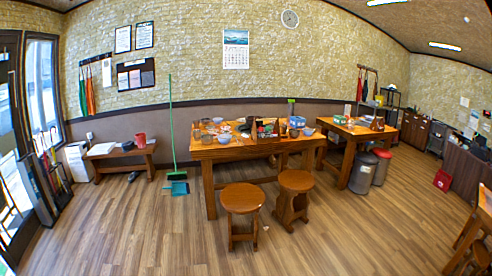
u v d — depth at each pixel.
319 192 1.944
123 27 1.621
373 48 2.626
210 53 2.090
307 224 1.500
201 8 1.840
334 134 1.973
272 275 1.052
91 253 0.973
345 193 1.878
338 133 1.844
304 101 2.622
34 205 0.853
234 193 1.252
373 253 1.046
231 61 2.177
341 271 0.985
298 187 1.304
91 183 1.926
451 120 2.023
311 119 2.787
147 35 1.767
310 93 2.623
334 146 2.846
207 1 1.814
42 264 0.573
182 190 1.995
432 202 1.335
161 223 1.488
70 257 0.831
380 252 1.029
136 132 2.170
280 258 1.186
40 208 0.893
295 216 1.474
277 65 2.356
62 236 0.982
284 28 2.175
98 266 0.890
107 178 2.098
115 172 2.246
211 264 1.141
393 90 2.618
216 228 1.490
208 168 1.388
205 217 1.615
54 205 1.144
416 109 3.217
